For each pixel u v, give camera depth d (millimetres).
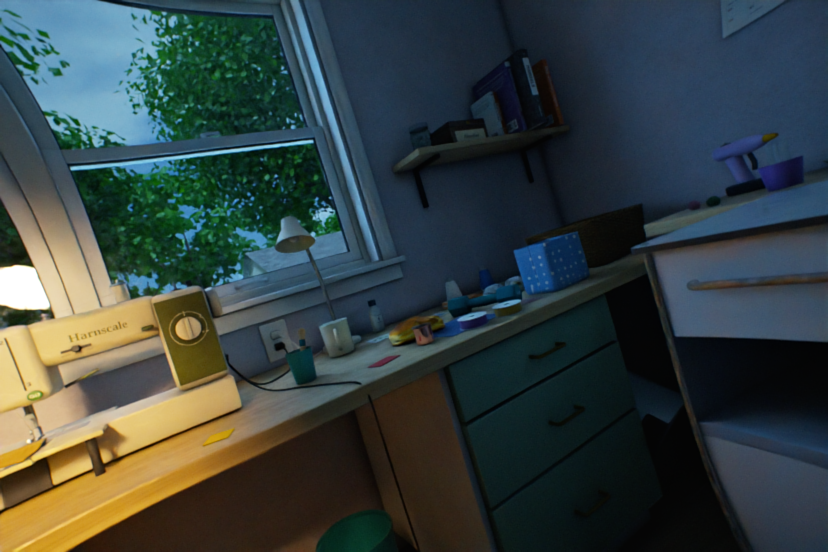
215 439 771
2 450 923
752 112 1445
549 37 1937
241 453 726
